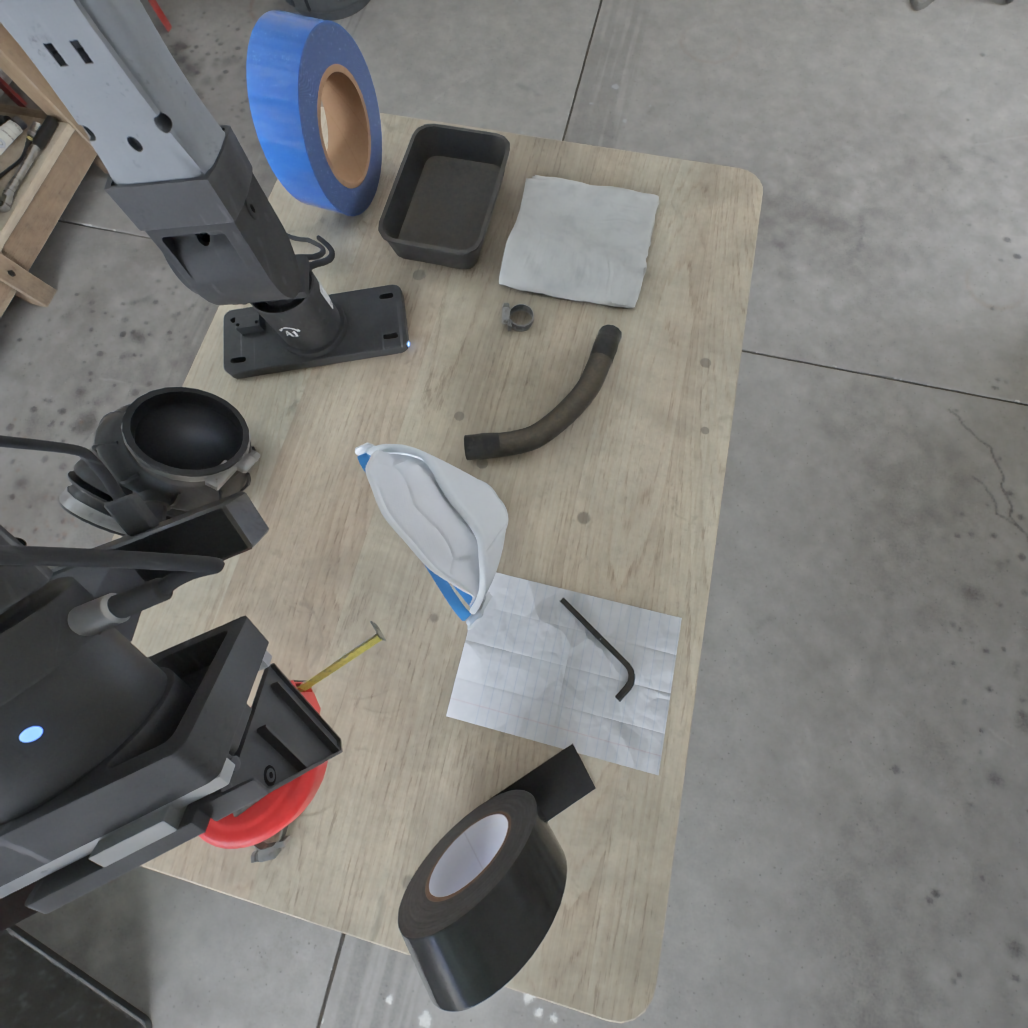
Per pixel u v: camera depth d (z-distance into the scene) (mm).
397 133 446
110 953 871
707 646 973
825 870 865
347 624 330
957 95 1327
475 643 323
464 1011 830
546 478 352
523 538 341
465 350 383
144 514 179
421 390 375
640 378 371
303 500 355
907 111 1318
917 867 861
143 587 126
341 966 854
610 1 1474
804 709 936
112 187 212
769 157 1294
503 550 339
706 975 831
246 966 859
